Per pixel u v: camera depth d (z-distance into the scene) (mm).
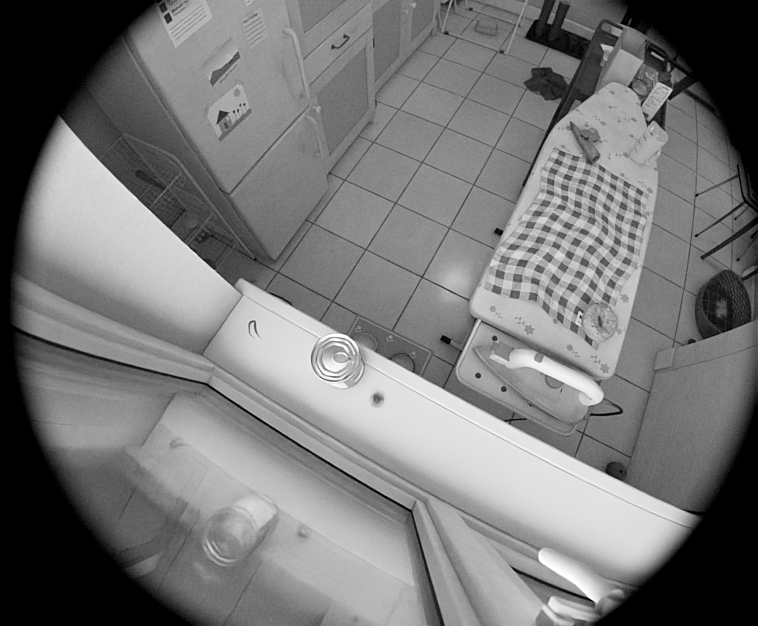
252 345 607
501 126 2181
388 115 2202
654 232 1914
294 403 573
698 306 1696
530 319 777
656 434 1385
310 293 1757
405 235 1882
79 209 288
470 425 563
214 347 605
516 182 2018
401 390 582
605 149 967
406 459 544
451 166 2053
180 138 989
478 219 1922
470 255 1841
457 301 1748
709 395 1178
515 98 2286
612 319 746
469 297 1756
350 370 488
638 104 1053
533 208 882
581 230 860
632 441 1505
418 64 2401
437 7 2312
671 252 1868
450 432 559
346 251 1844
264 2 900
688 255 1865
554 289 796
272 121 1231
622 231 862
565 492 524
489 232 1893
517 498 522
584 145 944
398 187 1994
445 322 1708
